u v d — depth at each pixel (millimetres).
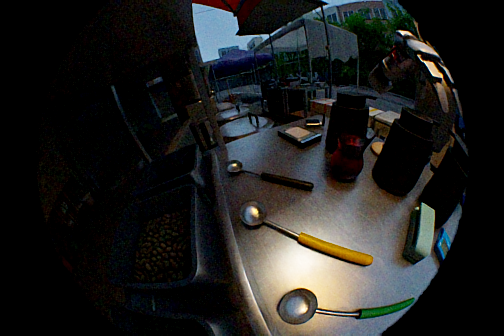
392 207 128
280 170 261
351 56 2304
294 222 165
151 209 139
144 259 95
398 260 67
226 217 145
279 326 63
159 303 79
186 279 59
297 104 2877
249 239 158
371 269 81
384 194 151
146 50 145
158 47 160
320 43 1919
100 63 79
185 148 245
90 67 64
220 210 155
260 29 2196
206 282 77
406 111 98
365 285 69
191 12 96
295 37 3533
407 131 100
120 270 64
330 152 275
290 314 70
